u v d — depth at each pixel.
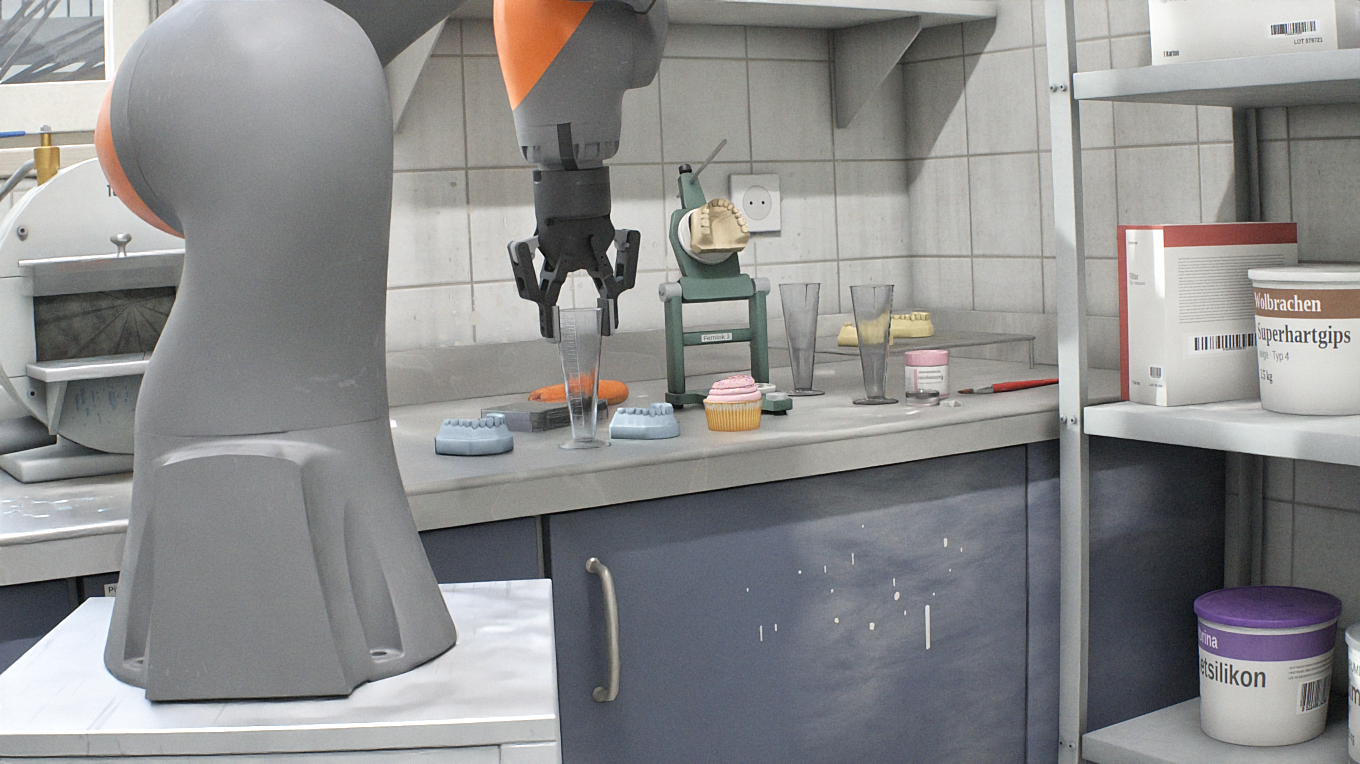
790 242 2.461
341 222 1.010
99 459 1.598
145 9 2.231
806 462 1.691
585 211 1.611
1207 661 1.809
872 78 2.409
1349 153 1.861
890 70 2.377
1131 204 2.179
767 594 1.704
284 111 0.979
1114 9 2.163
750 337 2.018
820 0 2.178
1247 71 1.579
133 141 1.023
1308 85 1.556
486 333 2.213
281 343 1.011
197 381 1.014
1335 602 1.796
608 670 1.573
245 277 0.994
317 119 0.988
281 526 0.973
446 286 2.178
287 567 0.976
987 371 2.264
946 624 1.836
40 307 1.568
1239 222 1.878
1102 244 2.233
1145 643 2.018
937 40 2.477
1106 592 1.971
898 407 1.899
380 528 1.062
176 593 0.972
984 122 2.409
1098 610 1.966
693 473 1.620
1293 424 1.609
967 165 2.451
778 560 1.708
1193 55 1.705
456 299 2.187
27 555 1.289
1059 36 1.794
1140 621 2.009
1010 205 2.381
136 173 1.036
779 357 2.444
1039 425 1.860
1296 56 1.524
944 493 1.820
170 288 1.638
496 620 1.181
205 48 0.986
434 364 2.159
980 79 2.406
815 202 2.481
